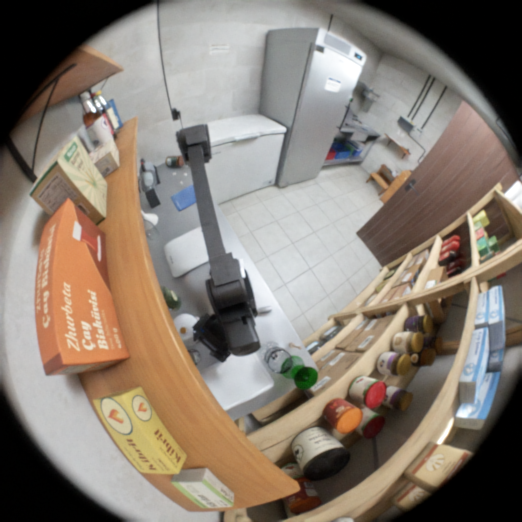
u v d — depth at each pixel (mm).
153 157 825
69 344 60
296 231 1784
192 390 135
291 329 584
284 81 825
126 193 220
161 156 859
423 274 651
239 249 681
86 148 262
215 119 1285
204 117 1201
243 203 1868
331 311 1499
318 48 356
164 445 84
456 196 530
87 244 133
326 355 831
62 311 66
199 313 578
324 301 1530
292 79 756
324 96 861
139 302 162
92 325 101
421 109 721
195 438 110
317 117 1100
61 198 101
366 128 1682
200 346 536
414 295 554
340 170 2360
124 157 267
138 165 798
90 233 144
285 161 1596
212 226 281
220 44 438
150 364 138
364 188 2264
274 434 374
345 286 1602
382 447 229
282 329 582
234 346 250
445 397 92
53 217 84
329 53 394
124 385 121
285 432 379
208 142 323
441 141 397
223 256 267
